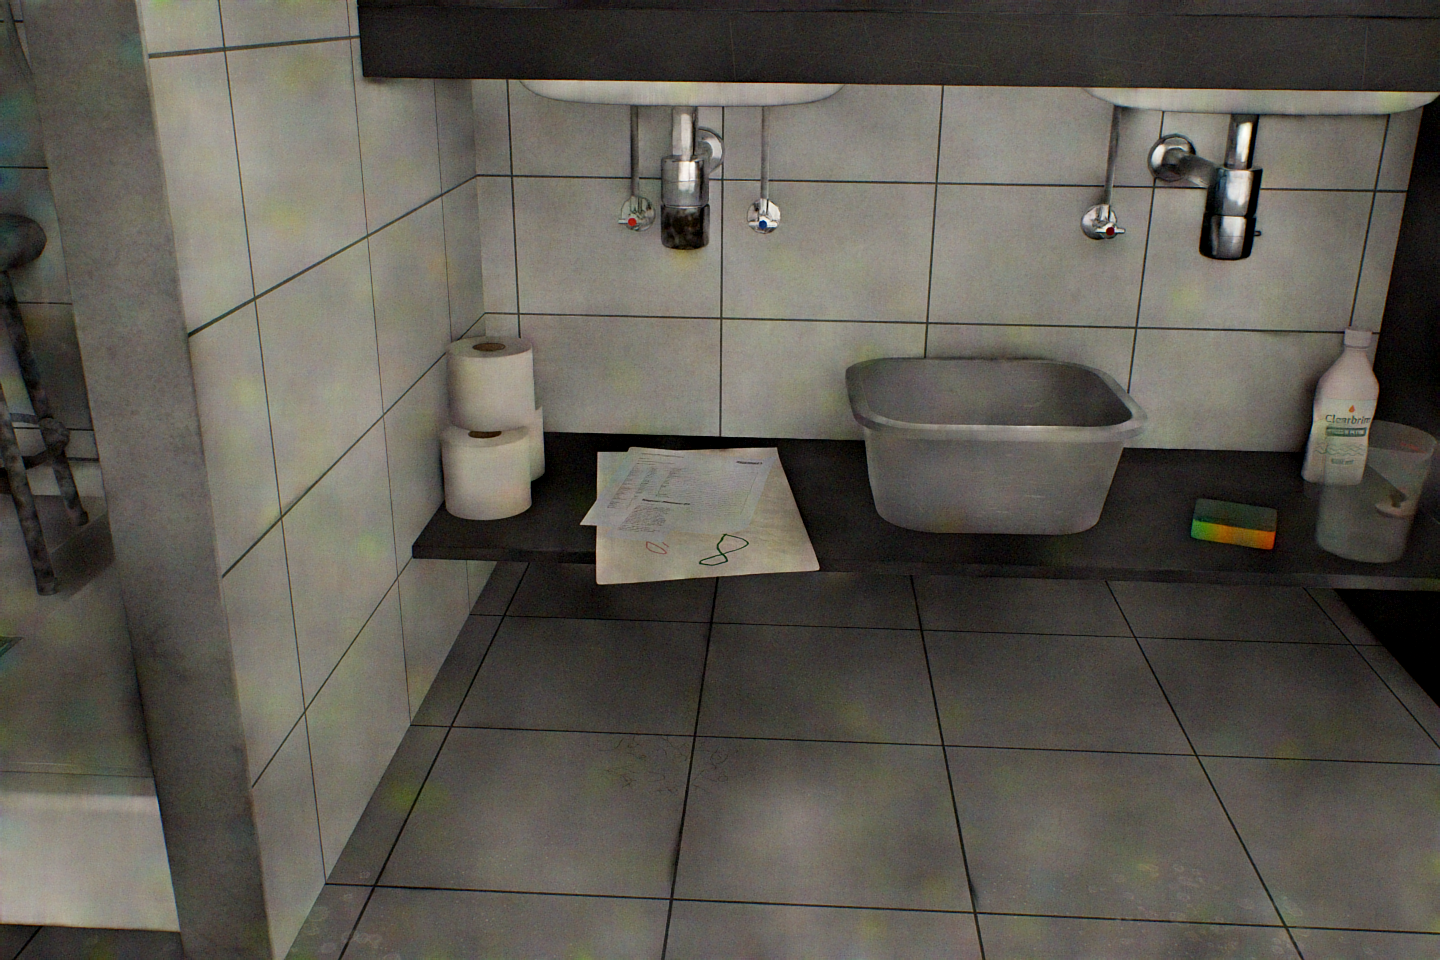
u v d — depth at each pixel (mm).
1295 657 1754
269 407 1116
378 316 1403
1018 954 1204
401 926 1232
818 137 1775
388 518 1458
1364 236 1781
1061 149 1763
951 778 1474
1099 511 1605
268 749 1135
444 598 1709
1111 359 1862
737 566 1501
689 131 1506
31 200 1868
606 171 1808
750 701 1631
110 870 1191
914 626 1829
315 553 1235
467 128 1759
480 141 1803
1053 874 1314
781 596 1917
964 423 1803
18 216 1681
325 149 1231
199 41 966
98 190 918
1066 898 1280
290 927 1198
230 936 1150
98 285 943
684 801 1427
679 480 1753
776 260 1839
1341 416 1726
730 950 1205
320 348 1233
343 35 1271
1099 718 1600
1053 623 1842
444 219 1656
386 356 1435
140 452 988
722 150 1782
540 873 1308
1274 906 1271
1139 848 1356
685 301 1867
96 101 896
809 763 1500
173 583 1027
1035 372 1786
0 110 1825
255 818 1106
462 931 1226
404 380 1504
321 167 1222
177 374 964
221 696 1062
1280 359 1848
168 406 974
